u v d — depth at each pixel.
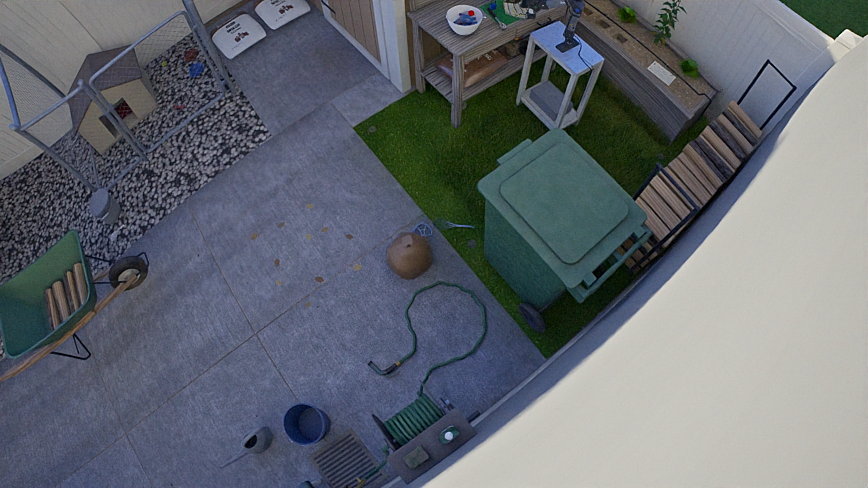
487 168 3.503
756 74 2.966
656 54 3.487
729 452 0.226
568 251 2.185
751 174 1.882
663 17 3.140
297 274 3.190
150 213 3.376
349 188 3.440
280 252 3.251
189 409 2.802
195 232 3.309
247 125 3.678
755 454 0.198
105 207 3.113
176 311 3.071
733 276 0.646
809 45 2.359
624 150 3.584
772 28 2.540
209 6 4.063
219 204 3.398
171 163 3.555
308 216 3.356
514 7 2.937
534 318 2.858
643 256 2.776
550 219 2.247
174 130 3.586
